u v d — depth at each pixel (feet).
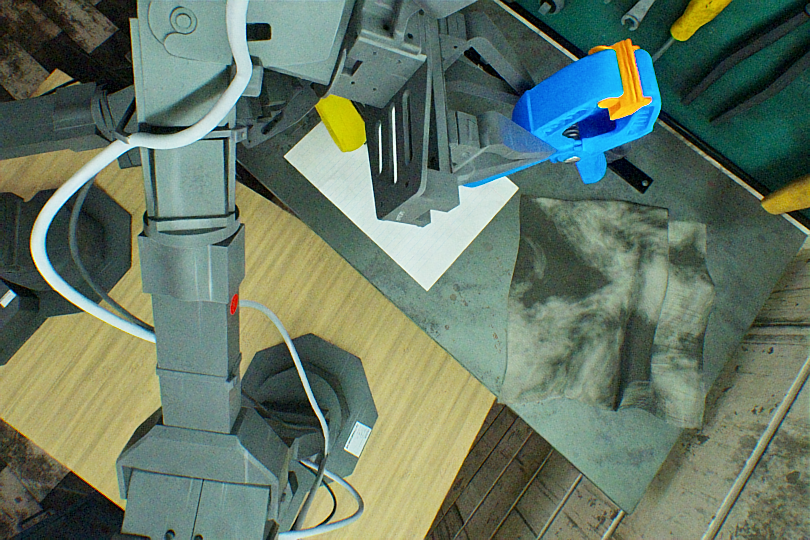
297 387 2.213
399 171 0.772
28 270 2.292
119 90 1.249
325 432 1.861
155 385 2.443
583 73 0.839
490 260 2.071
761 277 2.083
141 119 0.690
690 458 1.876
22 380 2.431
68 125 1.270
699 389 1.945
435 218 2.114
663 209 2.097
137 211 2.690
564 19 2.110
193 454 0.978
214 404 0.951
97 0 6.327
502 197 2.149
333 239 2.077
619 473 1.855
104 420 2.391
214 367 0.918
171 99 0.693
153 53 0.663
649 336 1.903
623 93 0.816
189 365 0.919
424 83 0.755
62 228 2.384
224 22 0.662
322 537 2.279
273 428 1.849
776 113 1.733
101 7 6.300
